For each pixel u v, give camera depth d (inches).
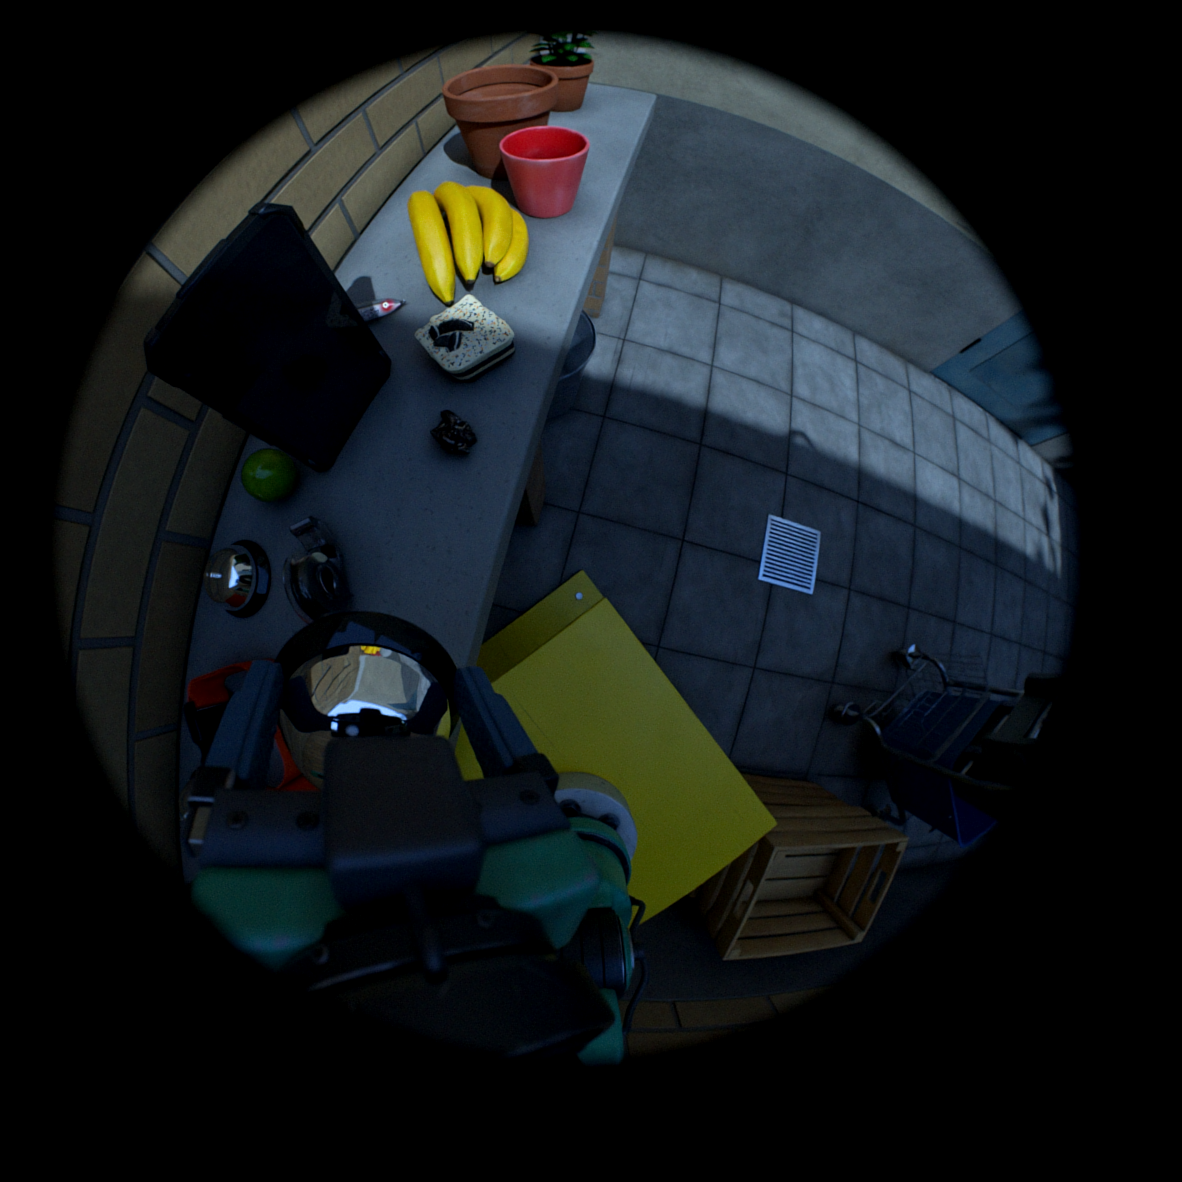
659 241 44.26
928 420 44.87
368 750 2.40
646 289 45.89
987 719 22.90
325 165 11.20
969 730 23.90
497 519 13.73
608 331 44.65
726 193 33.62
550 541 40.73
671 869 15.34
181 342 5.80
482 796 3.05
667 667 39.15
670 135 28.29
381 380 14.12
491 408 14.33
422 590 13.31
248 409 8.77
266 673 4.07
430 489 13.83
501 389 14.46
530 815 2.95
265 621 12.95
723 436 42.95
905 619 40.34
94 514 7.55
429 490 13.82
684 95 23.14
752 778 35.39
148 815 9.59
